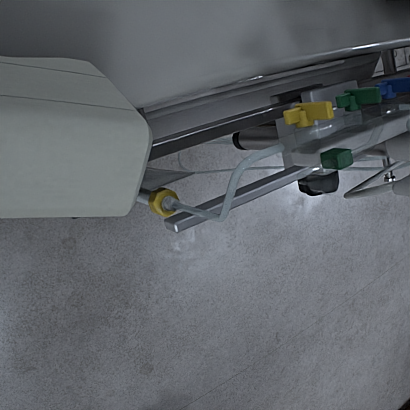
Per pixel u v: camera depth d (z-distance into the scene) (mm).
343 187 1519
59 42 205
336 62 608
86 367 1084
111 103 152
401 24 353
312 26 295
